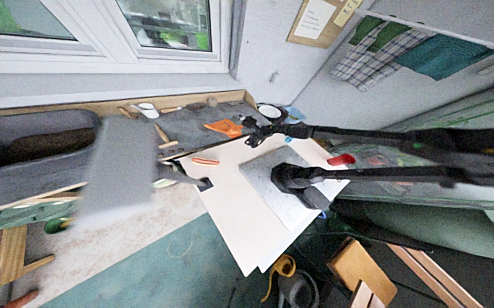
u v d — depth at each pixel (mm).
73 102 487
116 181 56
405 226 836
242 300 810
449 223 679
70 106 472
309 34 696
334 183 573
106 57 466
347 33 843
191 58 617
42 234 802
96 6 358
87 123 470
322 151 700
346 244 780
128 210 53
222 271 874
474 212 637
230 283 846
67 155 326
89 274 744
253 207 427
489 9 506
